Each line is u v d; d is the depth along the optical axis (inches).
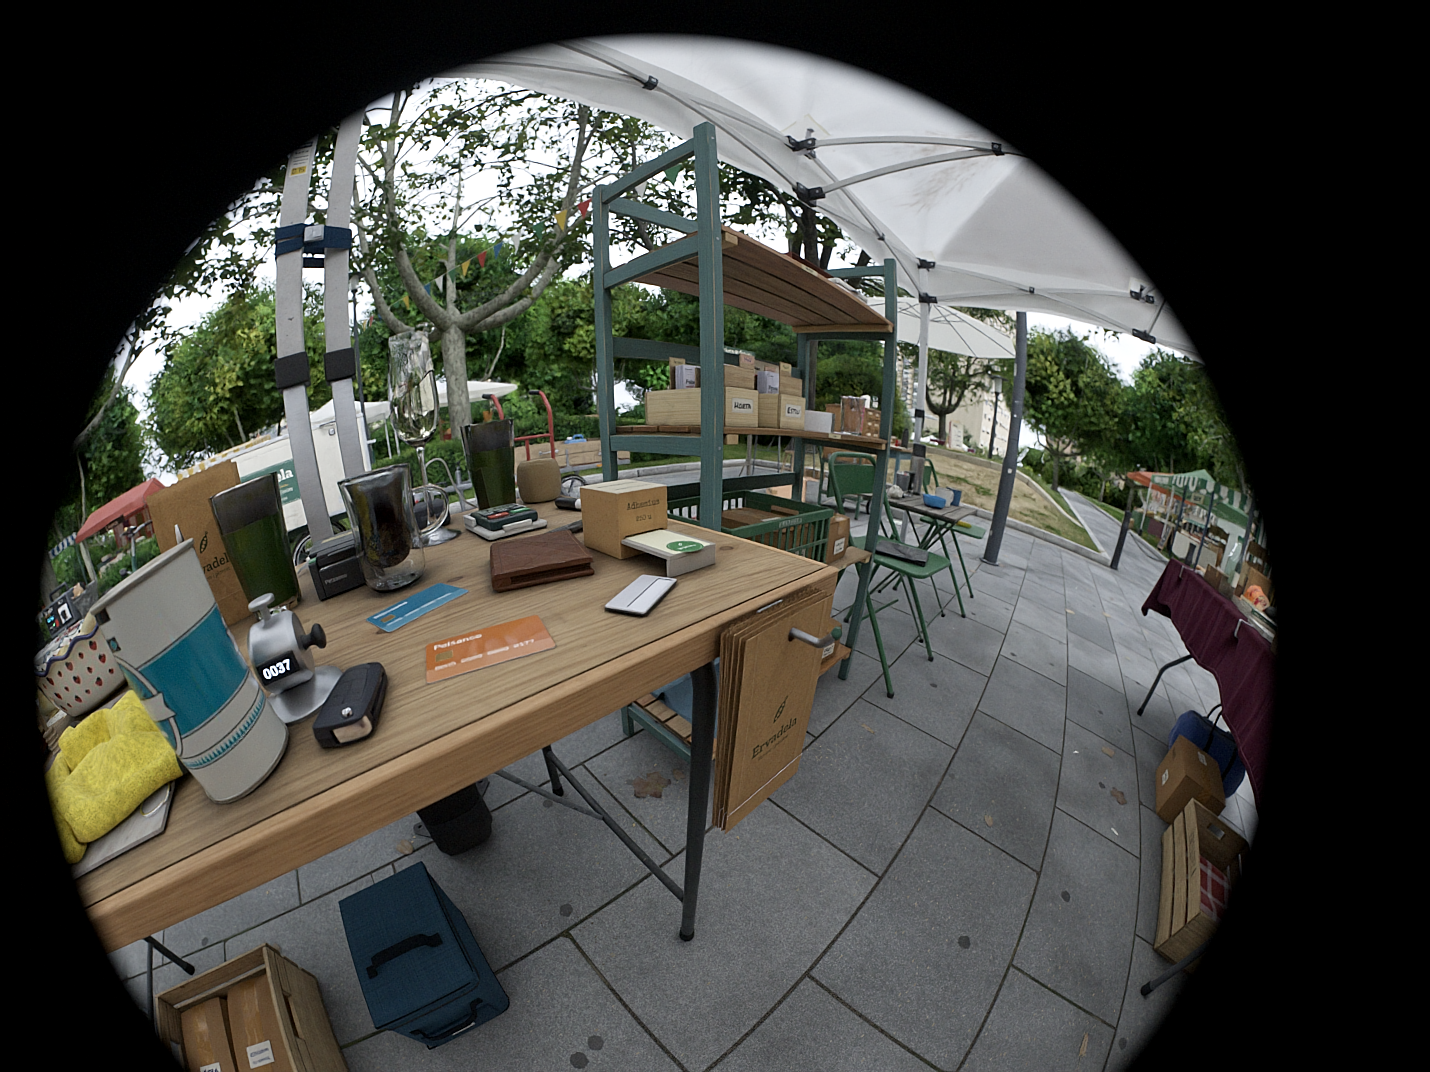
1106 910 21.37
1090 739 41.80
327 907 28.00
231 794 5.41
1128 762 36.19
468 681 9.12
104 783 3.87
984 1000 19.79
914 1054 18.08
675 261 19.74
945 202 35.11
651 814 40.09
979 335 103.53
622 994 25.11
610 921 30.46
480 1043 20.76
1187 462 331.97
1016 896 26.74
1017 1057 14.49
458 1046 20.23
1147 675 53.65
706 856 35.75
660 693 47.19
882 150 26.10
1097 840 28.38
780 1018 22.77
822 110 20.28
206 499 10.54
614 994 25.15
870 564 48.36
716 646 11.56
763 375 28.03
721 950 28.01
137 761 4.84
